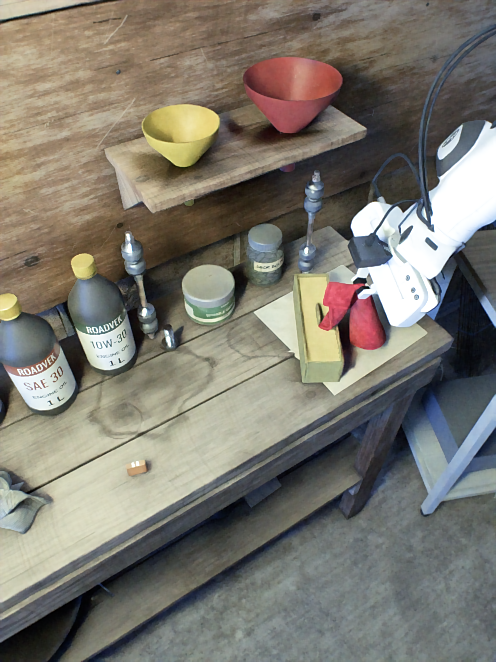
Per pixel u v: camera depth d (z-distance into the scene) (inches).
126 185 31.36
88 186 32.06
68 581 28.74
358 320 35.65
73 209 32.55
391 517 62.68
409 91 42.17
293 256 43.96
